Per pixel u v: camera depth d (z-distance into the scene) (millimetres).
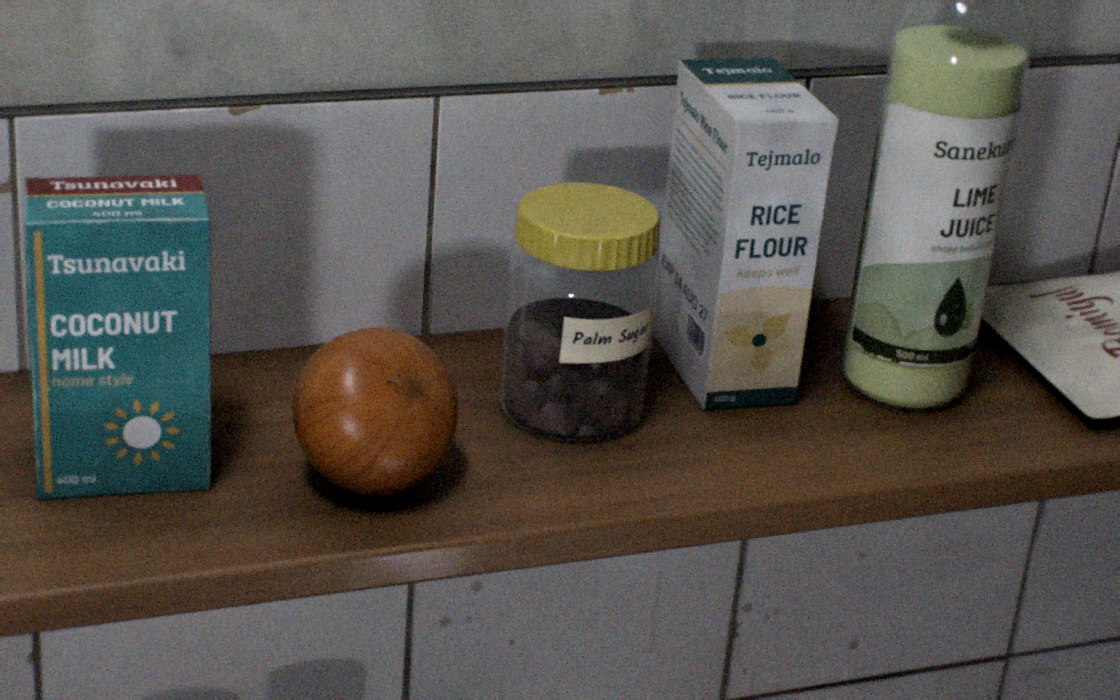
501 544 873
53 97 924
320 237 993
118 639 1060
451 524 876
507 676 1160
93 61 922
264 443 925
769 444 961
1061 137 1119
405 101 975
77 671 1060
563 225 910
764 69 985
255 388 971
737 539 918
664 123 1030
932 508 949
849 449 963
